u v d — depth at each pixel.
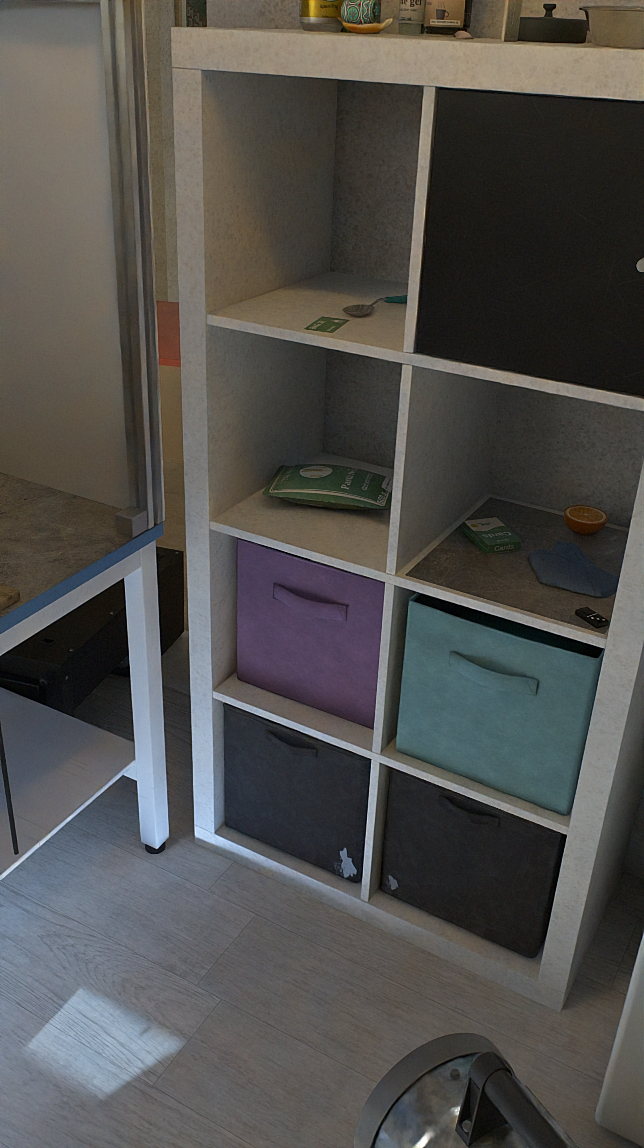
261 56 1.348
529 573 1.607
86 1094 1.617
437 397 1.538
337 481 1.764
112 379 1.682
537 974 1.793
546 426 1.794
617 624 1.423
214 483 1.715
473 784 1.696
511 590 1.557
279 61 1.339
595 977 1.854
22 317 1.724
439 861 1.819
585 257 1.248
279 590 1.780
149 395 1.637
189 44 1.393
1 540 1.671
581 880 1.640
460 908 1.842
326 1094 1.633
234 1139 1.562
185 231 1.520
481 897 1.802
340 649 1.770
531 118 1.215
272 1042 1.712
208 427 1.654
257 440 1.799
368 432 1.983
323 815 1.915
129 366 1.603
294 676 1.852
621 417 1.720
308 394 1.915
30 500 1.810
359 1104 1.620
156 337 1.603
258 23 1.761
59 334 1.699
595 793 1.558
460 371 1.391
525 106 1.213
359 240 1.830
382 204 1.781
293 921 1.942
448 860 1.807
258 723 1.904
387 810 1.842
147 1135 1.562
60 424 1.783
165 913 1.948
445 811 1.767
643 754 1.816
